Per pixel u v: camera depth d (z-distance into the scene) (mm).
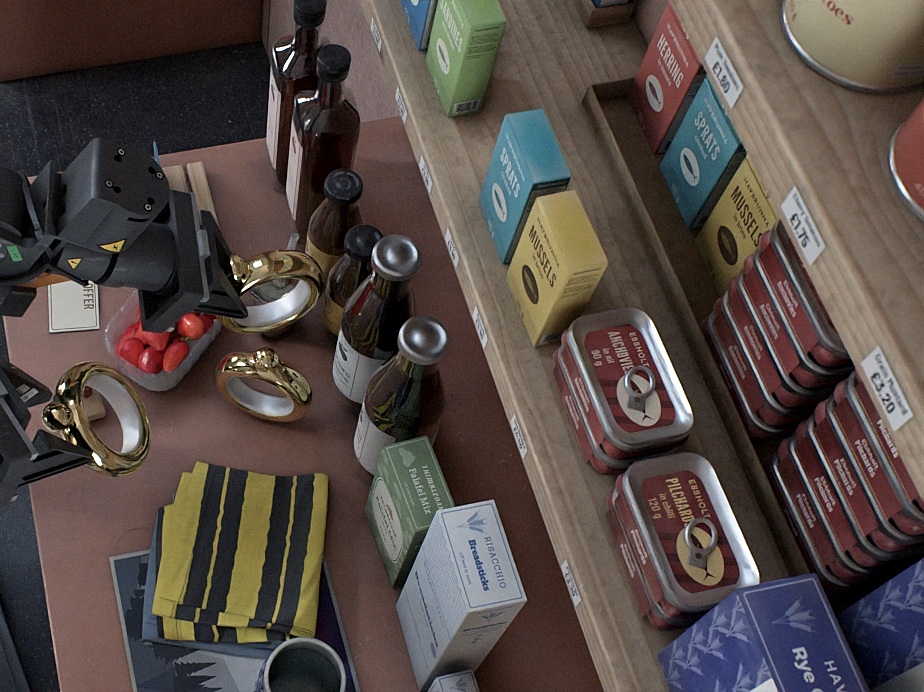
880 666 790
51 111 2724
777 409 839
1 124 2707
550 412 902
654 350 864
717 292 947
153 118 2718
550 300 875
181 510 1257
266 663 1064
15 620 2198
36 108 2728
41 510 1275
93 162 915
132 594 1231
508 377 915
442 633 1058
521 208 896
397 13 1078
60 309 1382
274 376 1234
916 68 513
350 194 1256
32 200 965
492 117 1027
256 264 1084
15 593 2221
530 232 884
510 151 897
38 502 1279
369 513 1254
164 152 2676
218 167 1477
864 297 481
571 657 1209
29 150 2675
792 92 526
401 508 1124
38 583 2230
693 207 957
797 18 530
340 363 1264
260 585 1217
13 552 2256
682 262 959
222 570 1224
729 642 714
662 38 957
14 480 935
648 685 811
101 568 1247
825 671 675
